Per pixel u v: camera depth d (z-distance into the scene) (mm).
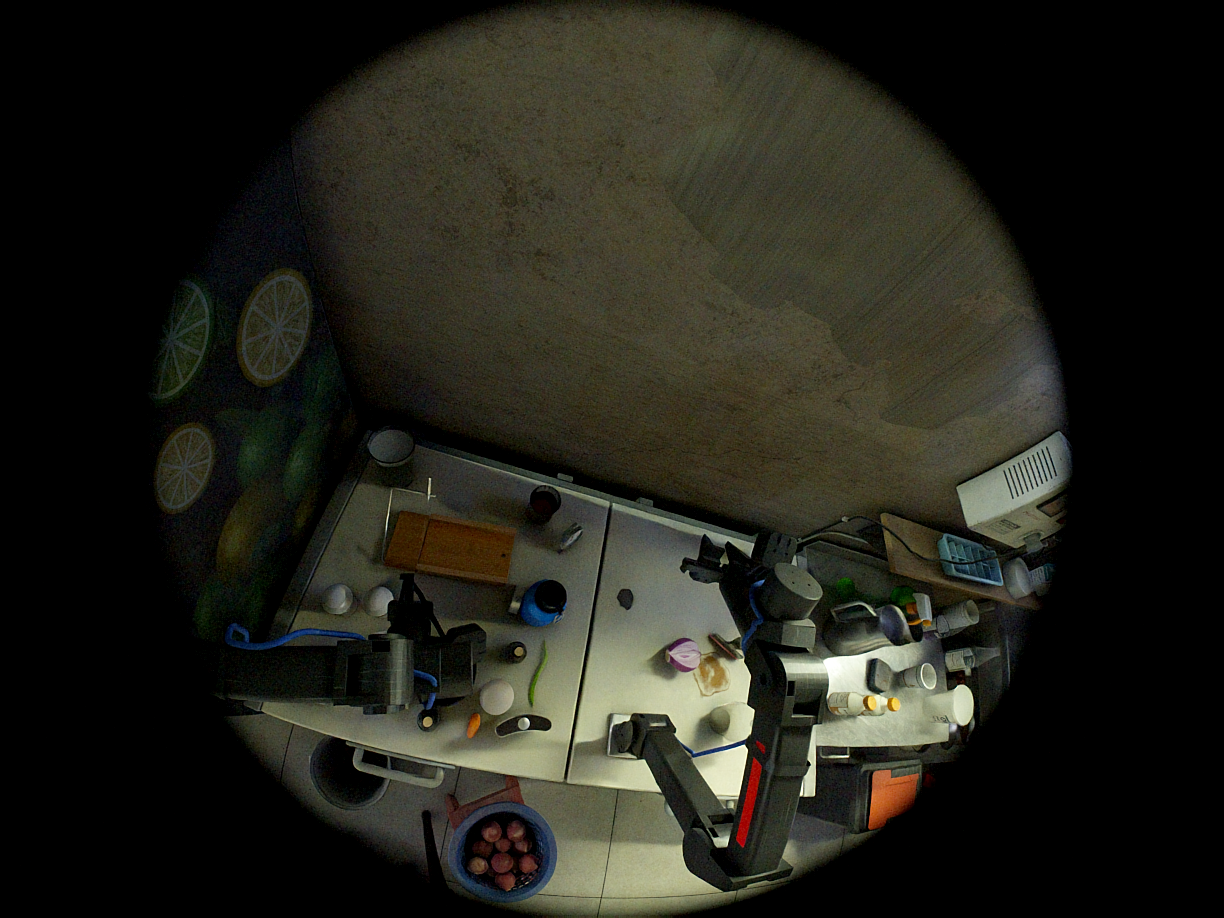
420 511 857
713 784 776
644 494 1138
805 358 648
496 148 449
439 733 678
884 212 434
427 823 1131
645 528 1015
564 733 744
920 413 698
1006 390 608
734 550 637
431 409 942
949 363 594
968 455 772
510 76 381
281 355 526
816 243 485
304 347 577
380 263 612
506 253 572
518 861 1020
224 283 372
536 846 1075
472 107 411
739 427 824
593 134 425
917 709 1085
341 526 789
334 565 751
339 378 724
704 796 506
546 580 779
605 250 547
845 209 443
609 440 937
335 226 561
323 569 741
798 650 456
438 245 574
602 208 498
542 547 908
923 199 408
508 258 579
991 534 808
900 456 816
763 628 447
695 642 861
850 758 1748
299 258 491
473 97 402
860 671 1088
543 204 504
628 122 409
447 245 572
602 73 370
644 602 923
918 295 512
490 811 1031
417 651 418
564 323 667
